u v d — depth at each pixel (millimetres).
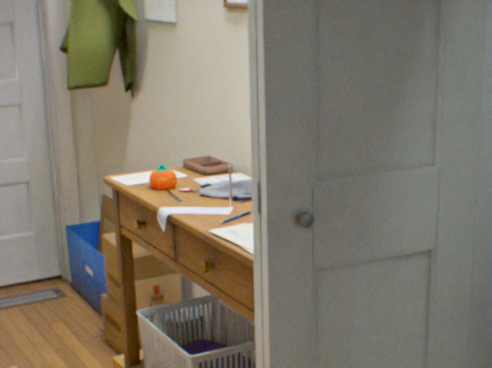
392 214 1783
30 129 4026
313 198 1691
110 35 3332
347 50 1651
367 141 1723
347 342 1830
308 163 1665
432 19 1716
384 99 1716
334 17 1621
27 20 3900
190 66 3050
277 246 1683
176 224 2374
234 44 2747
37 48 3952
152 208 2437
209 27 2876
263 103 1597
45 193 4137
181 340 2949
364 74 1681
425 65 1737
